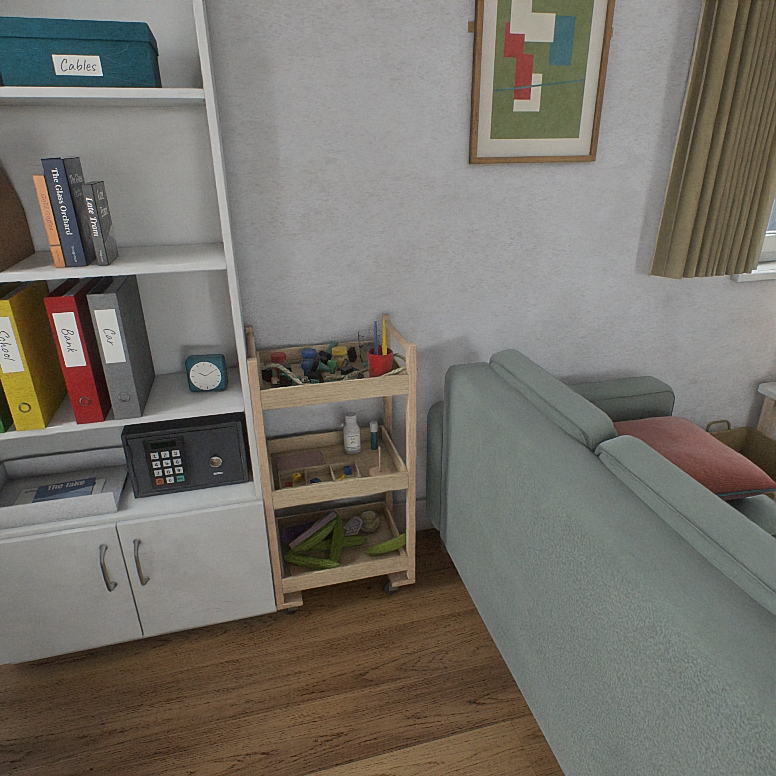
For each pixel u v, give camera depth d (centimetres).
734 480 152.9
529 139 170.6
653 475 102.8
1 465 161.4
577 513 102.5
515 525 127.1
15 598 148.1
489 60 159.1
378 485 164.5
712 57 165.7
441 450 179.5
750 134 175.4
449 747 139.8
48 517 146.3
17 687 156.5
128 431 150.4
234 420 155.8
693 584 83.0
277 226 162.8
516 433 127.0
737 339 223.3
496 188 174.9
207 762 137.0
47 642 155.7
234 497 156.5
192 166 148.4
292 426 188.6
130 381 136.9
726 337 221.5
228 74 145.4
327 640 170.2
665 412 195.6
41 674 160.2
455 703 150.7
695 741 77.2
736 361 227.6
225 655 165.5
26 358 129.5
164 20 135.0
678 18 169.0
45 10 128.7
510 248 183.8
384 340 156.0
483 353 196.4
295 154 156.7
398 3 148.9
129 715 148.5
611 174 182.8
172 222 152.4
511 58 160.3
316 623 176.2
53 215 122.7
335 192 163.2
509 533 131.1
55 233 124.1
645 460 107.0
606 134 177.2
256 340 174.2
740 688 69.6
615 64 169.5
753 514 154.5
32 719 147.7
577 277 194.2
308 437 186.5
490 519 142.0
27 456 166.8
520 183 176.2
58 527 145.6
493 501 138.4
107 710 149.8
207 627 175.2
